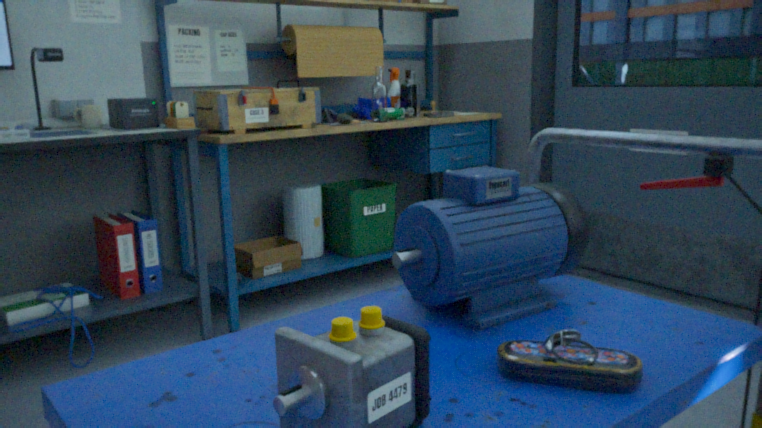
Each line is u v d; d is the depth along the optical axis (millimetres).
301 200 3325
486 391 763
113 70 2956
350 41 3485
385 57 3918
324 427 604
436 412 719
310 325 975
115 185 3068
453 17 4059
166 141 2861
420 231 950
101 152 3007
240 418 716
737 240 3050
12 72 2712
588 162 3609
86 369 2598
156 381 808
